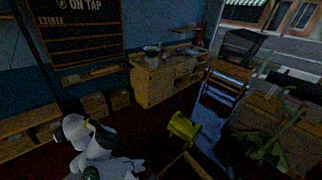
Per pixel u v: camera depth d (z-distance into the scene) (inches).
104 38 71.39
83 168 16.41
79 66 68.46
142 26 84.85
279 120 59.87
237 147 73.97
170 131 72.35
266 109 63.59
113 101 86.26
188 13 109.02
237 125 76.75
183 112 95.62
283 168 61.95
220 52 181.65
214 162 65.84
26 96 60.02
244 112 71.10
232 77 150.62
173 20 101.08
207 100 109.90
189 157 45.80
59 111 62.44
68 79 64.71
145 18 83.59
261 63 199.33
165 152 68.65
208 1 120.00
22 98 59.37
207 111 98.23
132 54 88.79
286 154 62.22
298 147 57.72
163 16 92.67
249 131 69.21
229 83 125.85
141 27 84.69
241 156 69.57
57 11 53.51
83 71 72.36
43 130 61.25
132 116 88.81
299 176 60.30
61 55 61.40
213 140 76.87
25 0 46.10
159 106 99.45
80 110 76.68
